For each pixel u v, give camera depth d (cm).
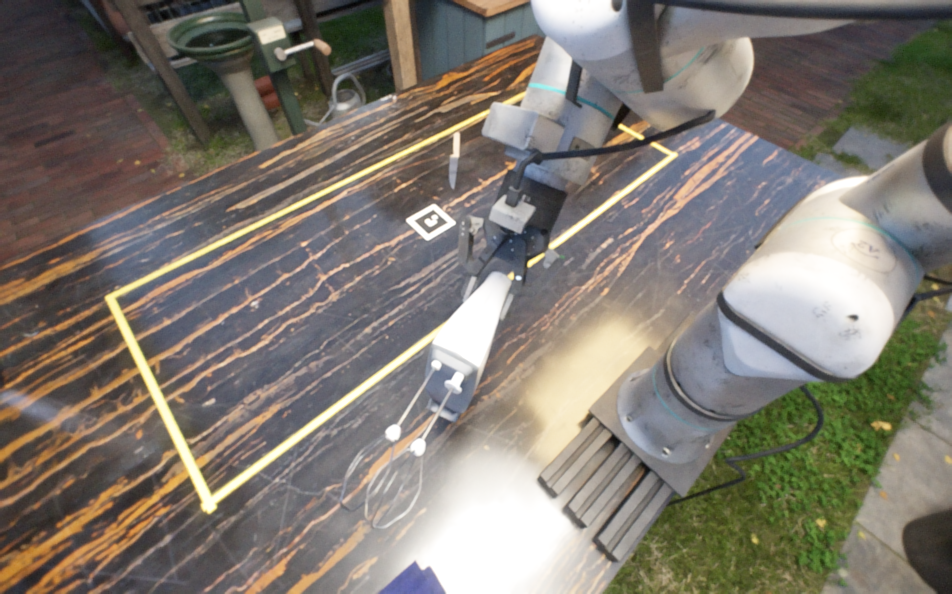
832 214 37.1
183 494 64.2
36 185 209.6
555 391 74.9
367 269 91.0
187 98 210.0
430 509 63.4
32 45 298.1
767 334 36.1
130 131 237.7
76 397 73.1
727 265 92.9
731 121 251.2
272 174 109.6
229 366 77.0
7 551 59.5
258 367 76.9
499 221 39.0
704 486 129.5
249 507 63.2
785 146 236.7
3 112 247.4
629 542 57.7
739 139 121.5
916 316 167.7
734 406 47.6
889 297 31.6
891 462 135.0
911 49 309.0
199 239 95.6
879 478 132.0
